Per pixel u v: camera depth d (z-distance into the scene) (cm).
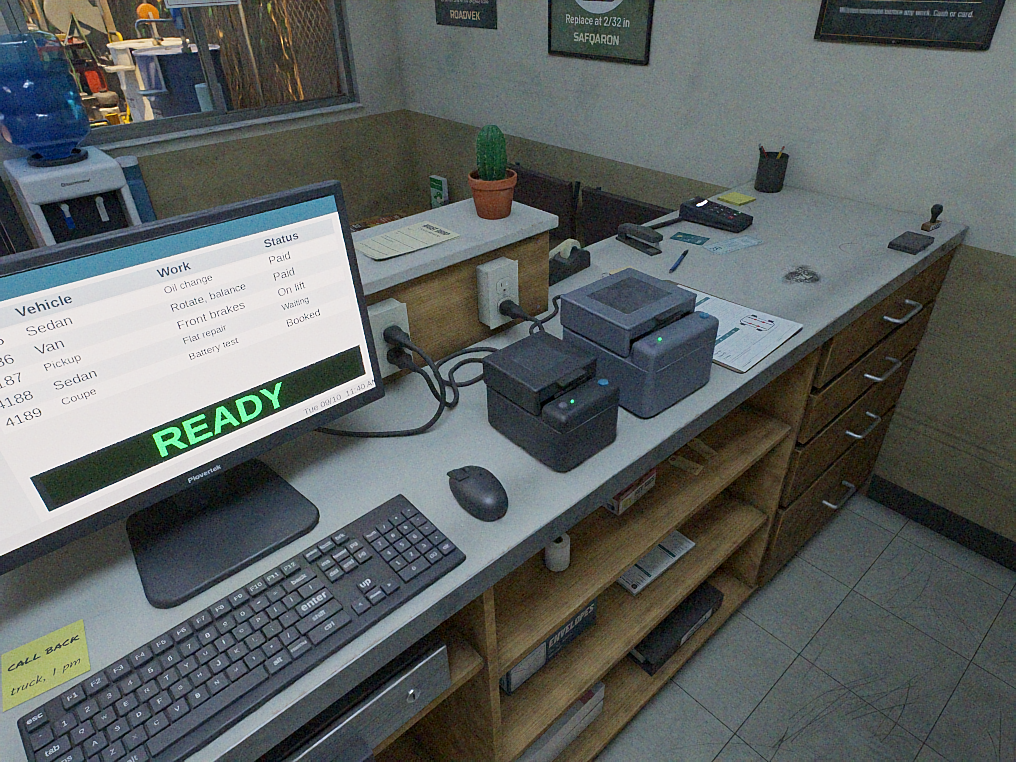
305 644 67.7
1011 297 165.8
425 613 73.2
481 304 117.5
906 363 183.0
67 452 65.9
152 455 71.6
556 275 142.1
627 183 243.7
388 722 81.7
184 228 66.4
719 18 194.3
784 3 179.3
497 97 278.7
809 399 141.9
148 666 65.5
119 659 66.6
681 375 101.2
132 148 260.2
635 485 123.6
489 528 83.0
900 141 171.0
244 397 76.5
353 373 85.6
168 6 239.2
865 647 172.0
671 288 106.2
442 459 94.5
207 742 60.8
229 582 76.8
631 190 243.6
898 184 175.2
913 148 169.4
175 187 276.3
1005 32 147.3
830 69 176.9
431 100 314.0
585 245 259.9
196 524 83.0
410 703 83.4
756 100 195.3
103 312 63.9
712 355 105.2
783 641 173.9
